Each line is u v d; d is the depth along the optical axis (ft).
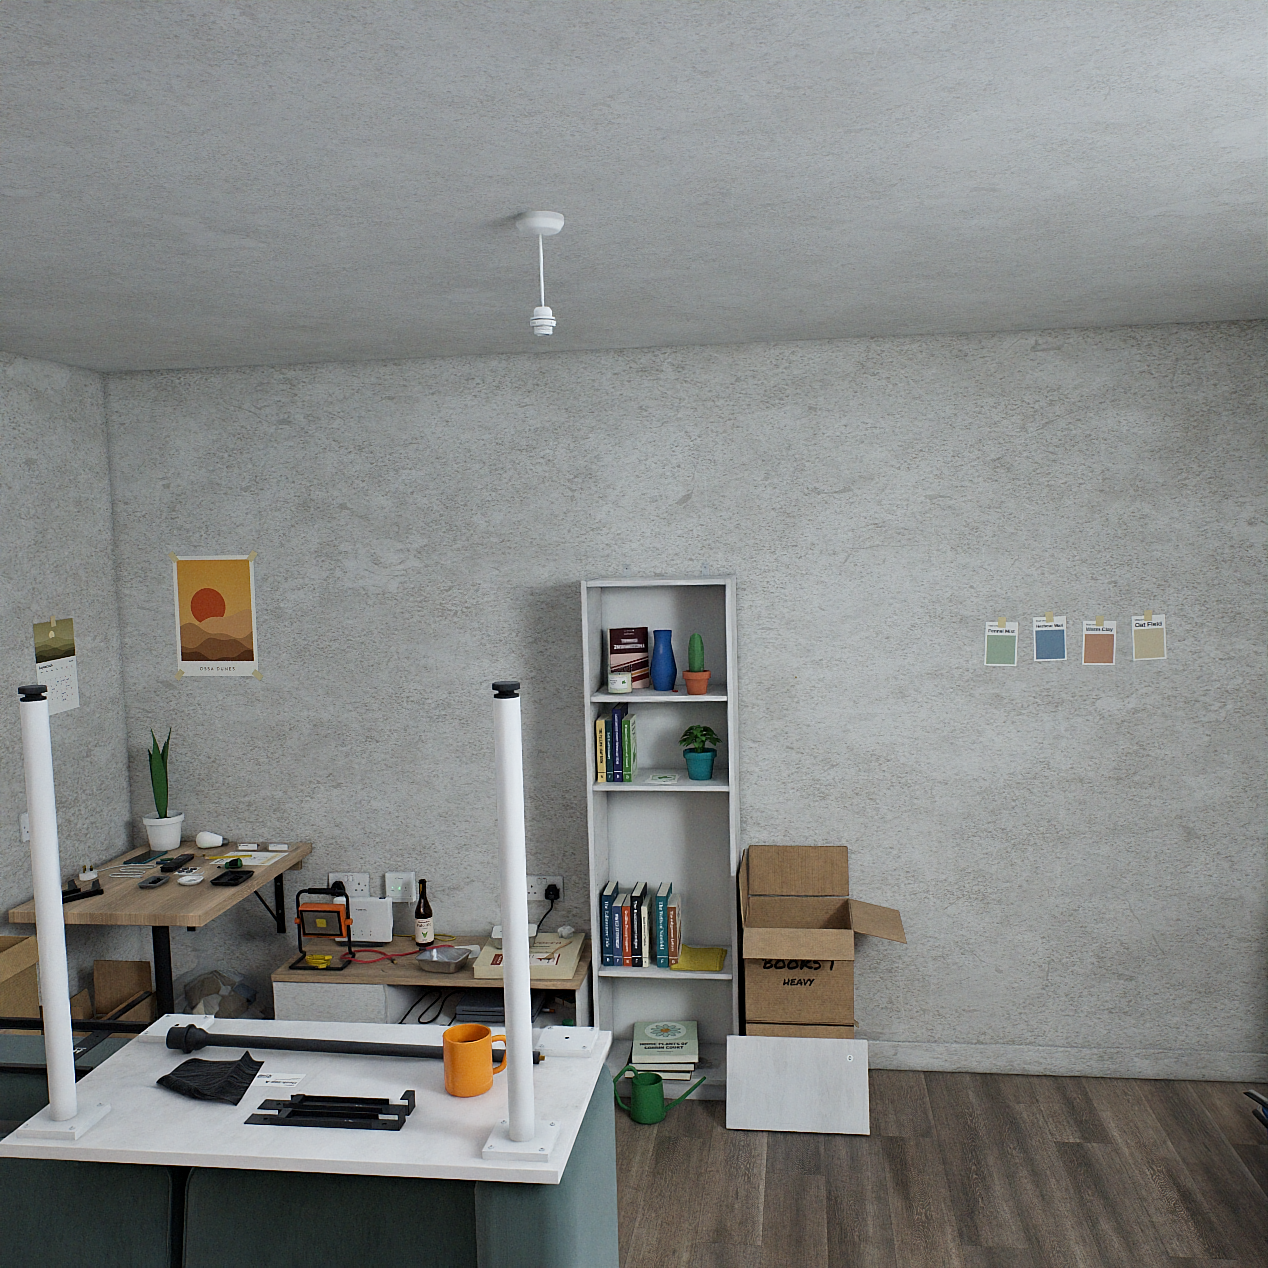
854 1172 11.222
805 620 12.987
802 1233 10.280
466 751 13.642
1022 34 4.801
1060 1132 11.855
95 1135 6.342
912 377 12.591
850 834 13.148
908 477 12.696
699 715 13.170
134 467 13.842
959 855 13.012
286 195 6.809
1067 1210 10.521
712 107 5.550
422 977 12.540
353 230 7.634
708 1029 13.505
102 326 10.834
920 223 7.826
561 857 13.614
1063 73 5.236
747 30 4.694
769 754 13.181
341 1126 6.348
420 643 13.590
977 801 12.929
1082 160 6.527
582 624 12.323
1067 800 12.802
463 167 6.369
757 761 13.207
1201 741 12.560
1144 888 12.784
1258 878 12.617
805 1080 12.083
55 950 6.336
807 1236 10.235
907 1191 10.882
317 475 13.559
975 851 12.984
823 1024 12.233
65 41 4.634
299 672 13.817
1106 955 12.906
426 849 13.820
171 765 14.142
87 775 13.394
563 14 4.505
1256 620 12.370
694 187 6.858
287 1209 6.710
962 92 5.438
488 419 13.236
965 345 12.489
